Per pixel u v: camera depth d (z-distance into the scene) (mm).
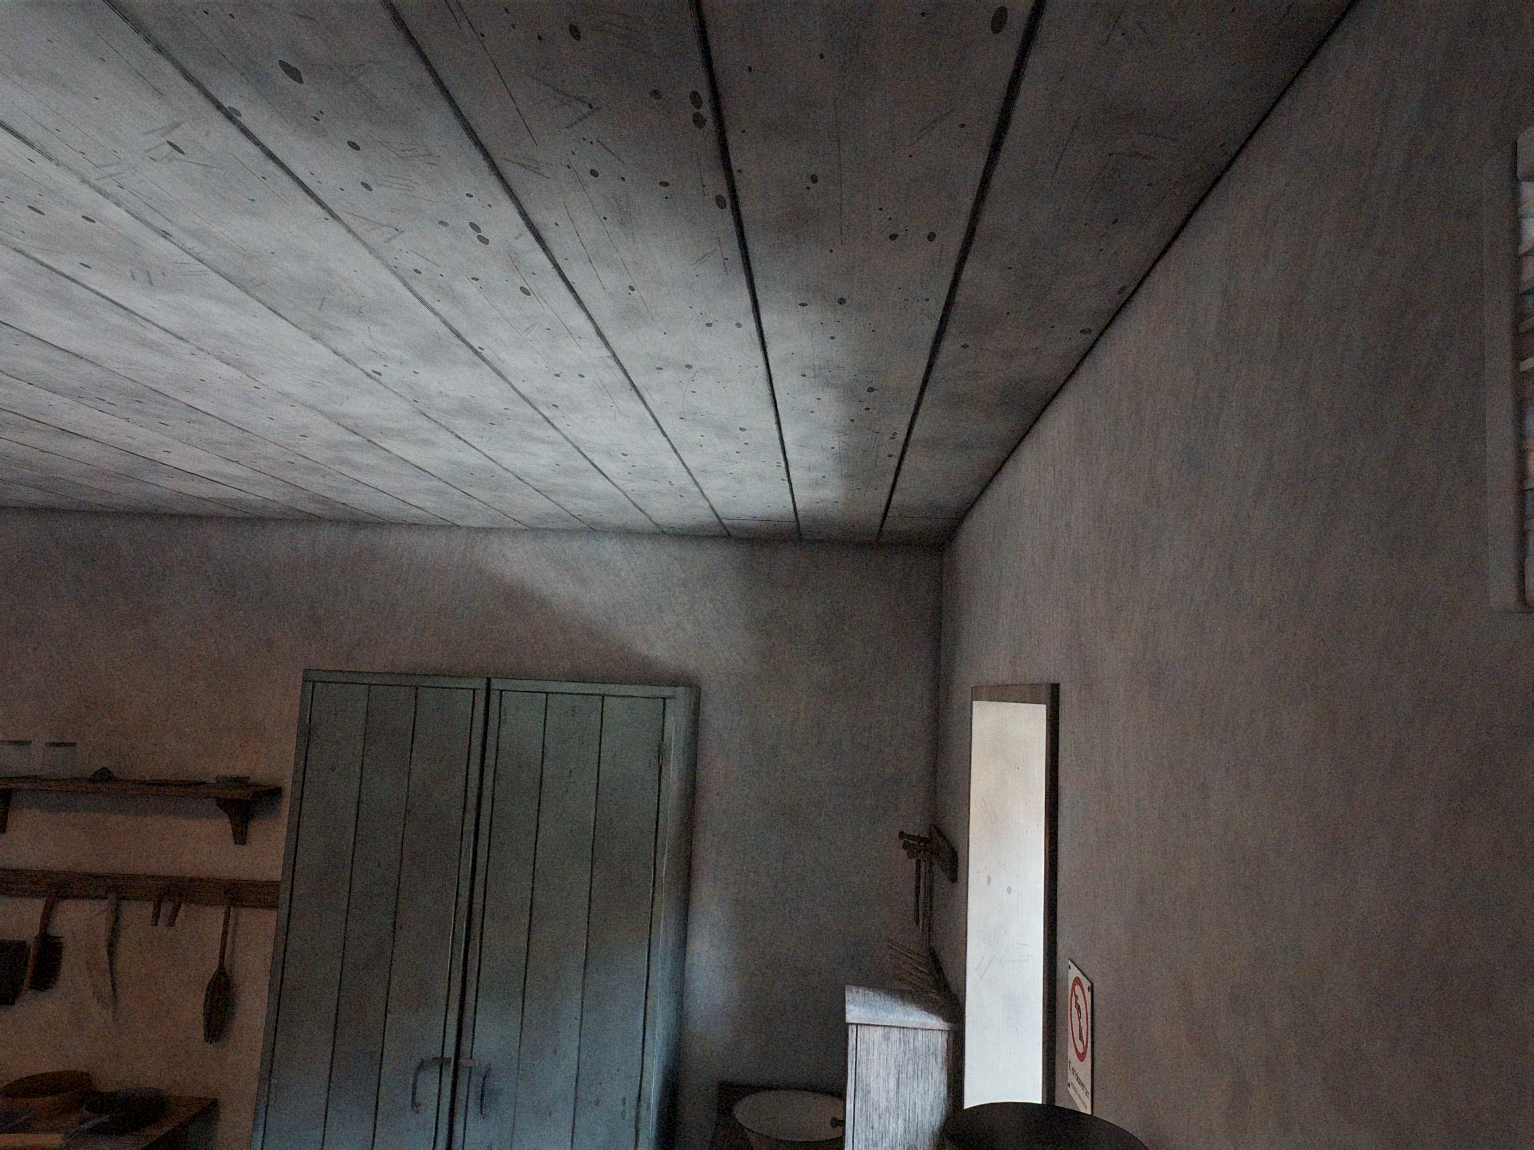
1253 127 800
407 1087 2474
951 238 1008
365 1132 2469
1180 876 907
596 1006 2467
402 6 706
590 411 1718
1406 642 569
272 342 1443
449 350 1435
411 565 3113
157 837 3066
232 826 3009
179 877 3034
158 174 969
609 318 1276
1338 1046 628
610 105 809
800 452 1935
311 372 1578
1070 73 741
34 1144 2560
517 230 1041
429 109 830
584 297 1211
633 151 876
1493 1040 488
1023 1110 1007
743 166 890
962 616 2504
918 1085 2141
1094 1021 1173
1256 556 771
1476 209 526
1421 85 583
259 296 1268
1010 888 2134
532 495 2532
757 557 3052
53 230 1110
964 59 729
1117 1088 1077
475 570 3099
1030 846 2141
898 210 956
